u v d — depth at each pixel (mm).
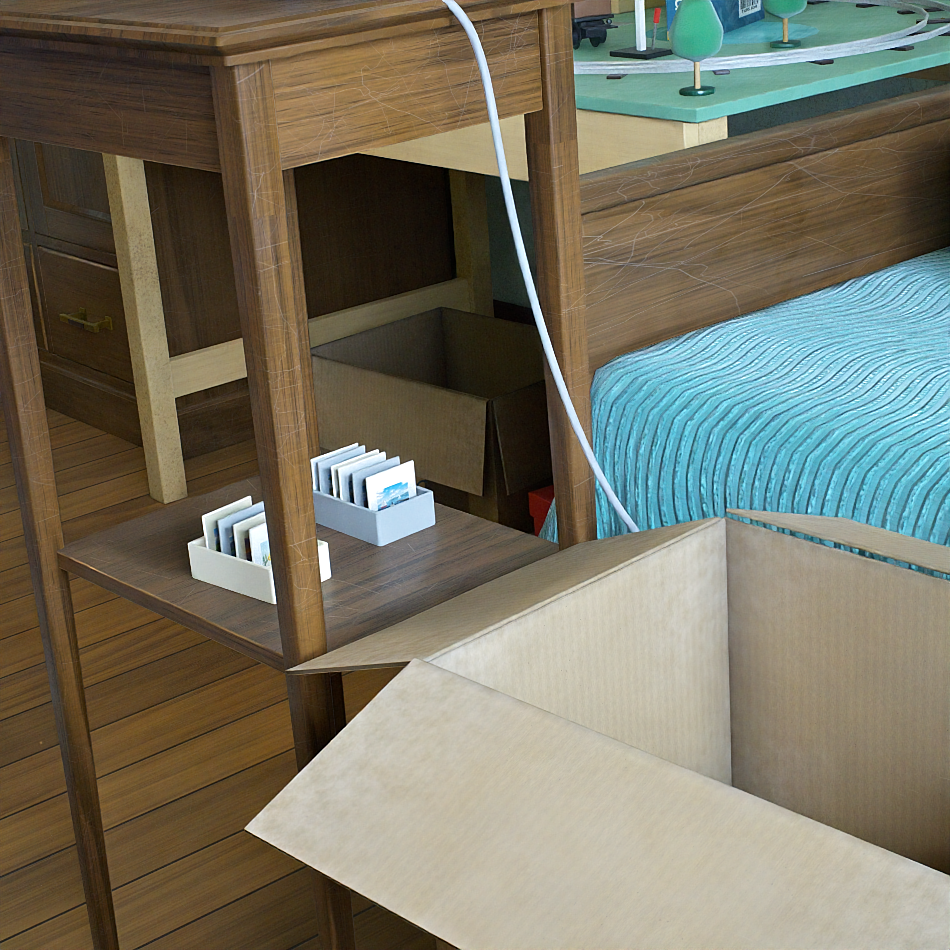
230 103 1158
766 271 1822
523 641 1179
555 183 1358
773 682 1315
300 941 1778
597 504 1702
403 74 1245
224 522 1443
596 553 1320
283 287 1207
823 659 1274
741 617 1319
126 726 2217
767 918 875
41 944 1804
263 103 1165
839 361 1646
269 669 2335
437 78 1266
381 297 3287
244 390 3141
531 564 1373
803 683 1294
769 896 884
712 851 918
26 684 2343
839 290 1860
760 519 1280
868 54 2008
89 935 1812
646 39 2237
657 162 1693
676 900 901
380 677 2293
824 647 1271
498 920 929
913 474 1428
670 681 1298
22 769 2136
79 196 3110
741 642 1327
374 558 1488
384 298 3130
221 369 2931
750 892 890
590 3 2155
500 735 1034
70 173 3112
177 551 1531
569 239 1380
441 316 3055
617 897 915
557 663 1207
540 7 1285
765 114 2729
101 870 1661
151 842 1966
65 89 1309
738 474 1563
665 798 956
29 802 2063
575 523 1456
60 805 2052
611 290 1690
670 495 1627
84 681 2339
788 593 1280
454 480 2648
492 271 3325
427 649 1146
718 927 880
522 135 1976
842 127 1838
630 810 957
